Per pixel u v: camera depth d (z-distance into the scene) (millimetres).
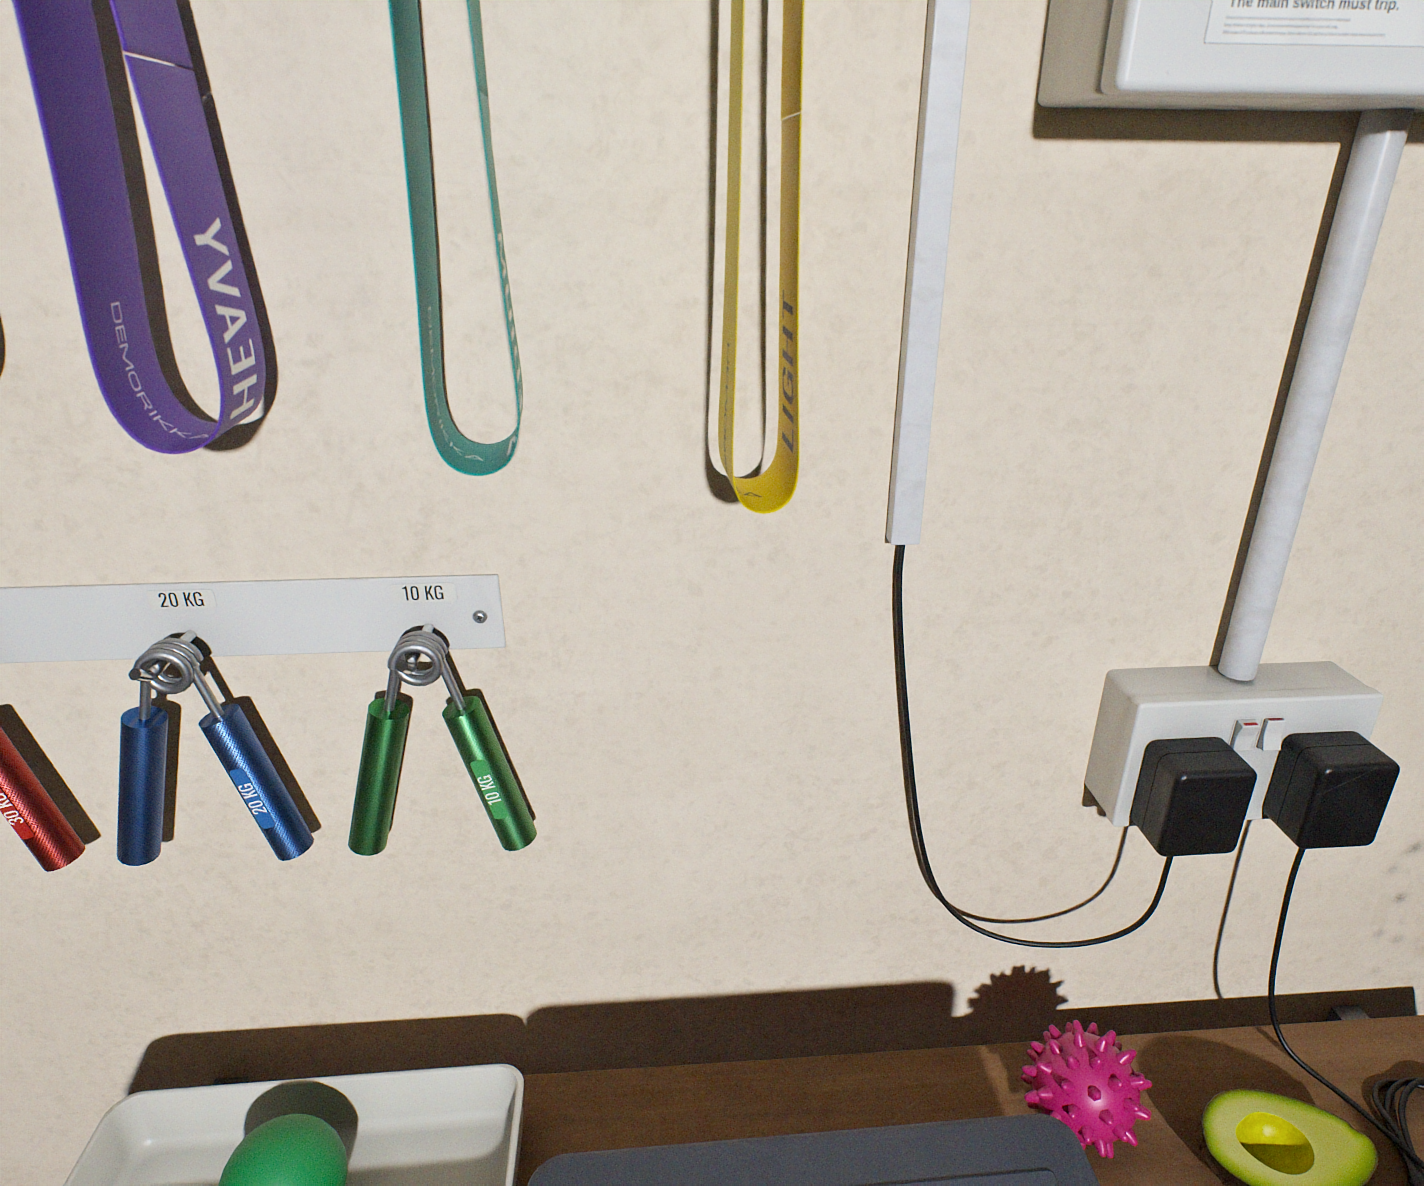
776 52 394
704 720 531
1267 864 614
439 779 533
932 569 502
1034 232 433
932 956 624
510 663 505
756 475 472
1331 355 446
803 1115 555
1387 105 388
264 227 406
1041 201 428
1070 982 645
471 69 387
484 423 450
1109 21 345
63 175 325
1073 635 527
